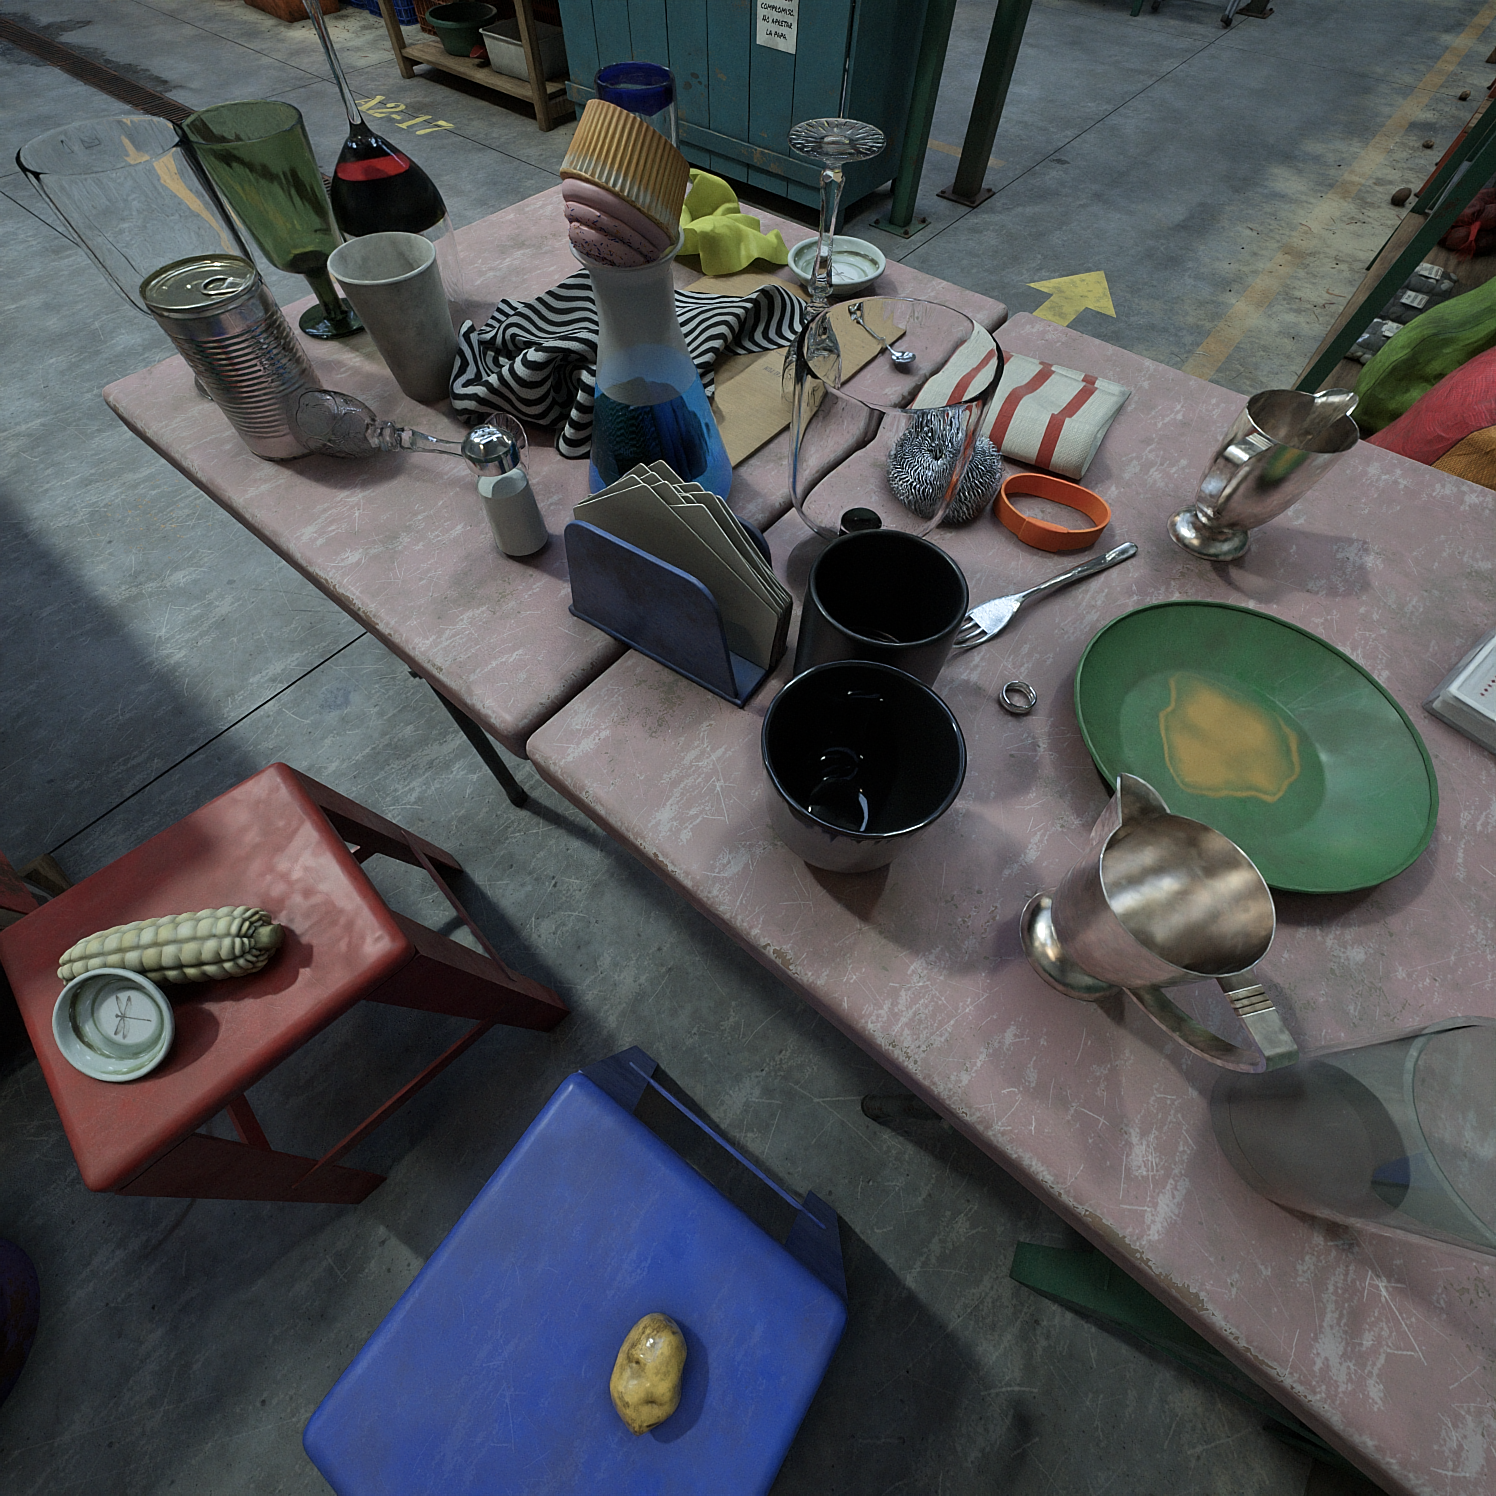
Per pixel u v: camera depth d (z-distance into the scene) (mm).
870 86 1937
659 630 379
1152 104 2847
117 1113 517
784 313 594
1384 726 367
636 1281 468
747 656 400
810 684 300
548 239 687
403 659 445
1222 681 403
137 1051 535
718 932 1036
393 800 1146
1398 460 517
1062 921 281
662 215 315
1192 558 460
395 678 1277
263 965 563
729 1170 878
